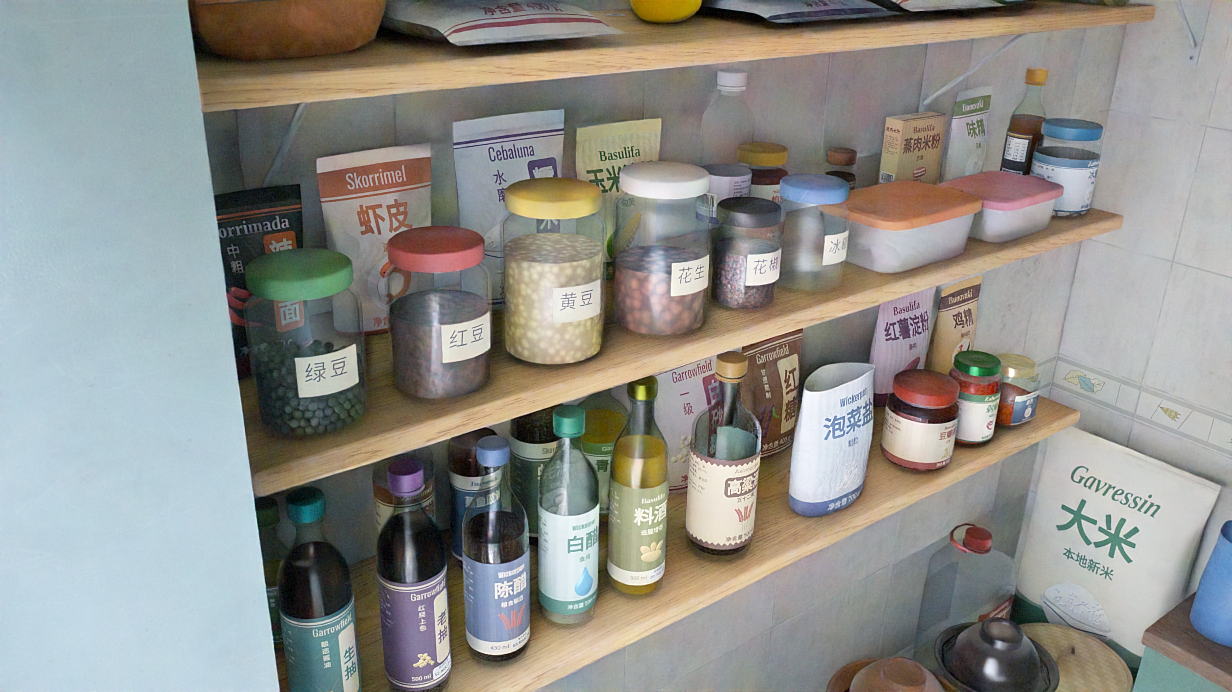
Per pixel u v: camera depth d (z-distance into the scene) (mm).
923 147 1483
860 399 1288
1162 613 1947
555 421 1032
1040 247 1375
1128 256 1975
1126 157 1936
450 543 1250
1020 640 1702
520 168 1071
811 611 1880
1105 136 1959
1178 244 1895
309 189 1033
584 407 1364
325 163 956
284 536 1148
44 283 486
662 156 1304
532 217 911
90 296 500
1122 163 1944
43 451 511
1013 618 2213
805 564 1817
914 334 1596
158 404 538
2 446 498
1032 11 1272
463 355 877
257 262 812
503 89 1132
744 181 1221
